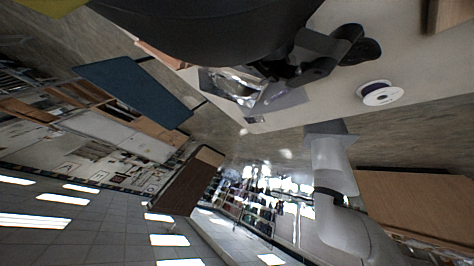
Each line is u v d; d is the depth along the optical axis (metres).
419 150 1.087
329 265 4.303
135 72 0.461
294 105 0.301
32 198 3.047
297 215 6.036
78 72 0.358
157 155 2.018
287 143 1.683
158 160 2.007
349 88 0.229
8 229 1.982
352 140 0.346
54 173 4.931
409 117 0.848
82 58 1.359
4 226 2.012
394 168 1.413
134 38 0.270
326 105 0.276
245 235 5.818
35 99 3.242
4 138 3.668
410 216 1.081
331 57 0.053
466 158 1.012
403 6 0.135
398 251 0.165
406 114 0.835
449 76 0.174
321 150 0.344
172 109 0.580
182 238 3.562
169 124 0.574
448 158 1.069
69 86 1.665
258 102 0.328
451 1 0.116
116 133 1.752
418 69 0.177
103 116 1.709
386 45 0.165
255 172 4.058
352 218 0.214
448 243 0.879
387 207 1.198
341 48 0.052
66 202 3.395
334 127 0.368
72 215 2.903
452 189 1.061
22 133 3.966
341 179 0.265
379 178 1.399
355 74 0.206
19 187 3.354
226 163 4.166
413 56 0.167
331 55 0.053
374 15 0.146
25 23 1.143
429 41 0.151
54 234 2.188
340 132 0.350
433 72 0.175
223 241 3.845
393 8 0.138
